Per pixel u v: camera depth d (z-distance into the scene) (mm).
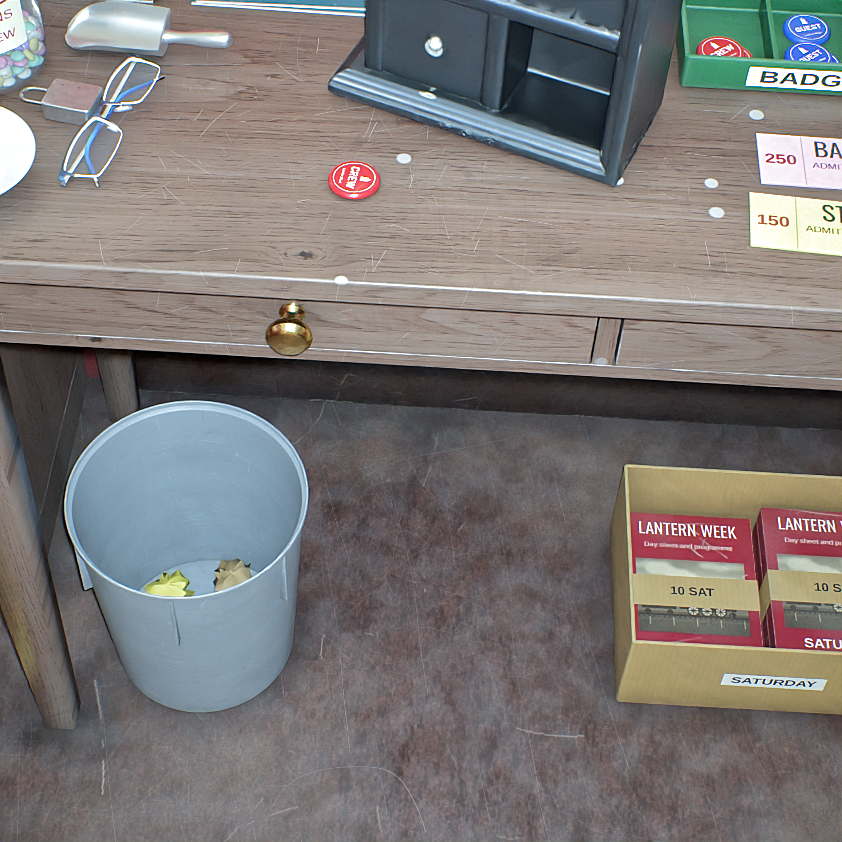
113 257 1081
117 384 1893
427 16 1126
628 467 1777
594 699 1738
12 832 1618
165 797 1648
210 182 1131
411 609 1801
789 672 1669
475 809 1653
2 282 1147
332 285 1078
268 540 1755
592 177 1141
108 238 1092
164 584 1751
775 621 1720
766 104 1207
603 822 1649
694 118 1193
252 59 1217
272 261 1085
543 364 1195
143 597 1490
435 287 1077
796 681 1683
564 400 1961
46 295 1156
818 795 1677
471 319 1156
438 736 1703
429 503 1893
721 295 1081
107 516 1668
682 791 1674
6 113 1133
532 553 1854
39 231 1094
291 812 1643
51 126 1161
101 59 1210
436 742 1699
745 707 1733
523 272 1087
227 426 1648
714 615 1750
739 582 1778
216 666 1621
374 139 1165
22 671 1733
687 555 1798
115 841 1616
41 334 1193
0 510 1359
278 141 1160
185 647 1577
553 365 1195
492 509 1891
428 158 1155
